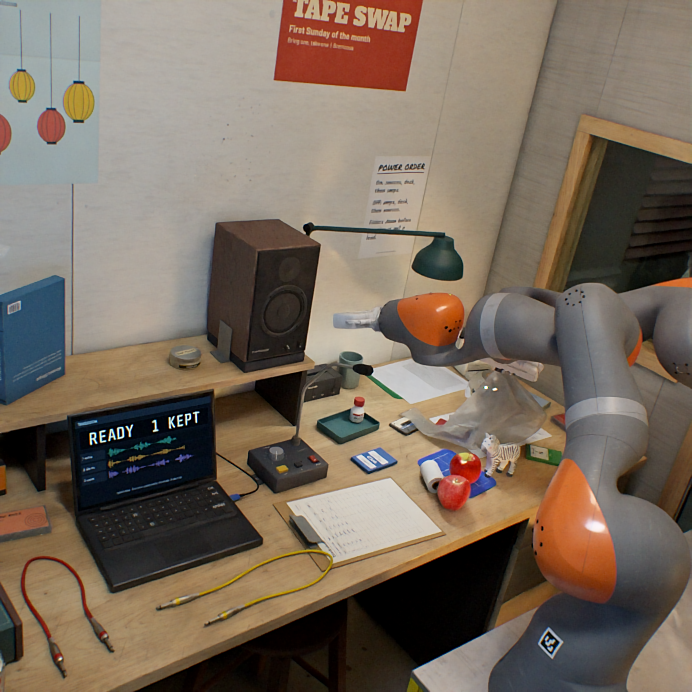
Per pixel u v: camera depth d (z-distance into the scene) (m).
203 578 1.477
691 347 1.427
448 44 2.054
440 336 1.639
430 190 2.253
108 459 1.565
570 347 1.333
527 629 1.313
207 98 1.704
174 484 1.668
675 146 1.995
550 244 2.353
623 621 1.188
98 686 1.228
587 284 1.375
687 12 1.932
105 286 1.753
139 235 1.749
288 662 1.706
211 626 1.374
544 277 2.390
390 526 1.701
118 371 1.733
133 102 1.608
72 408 1.568
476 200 2.395
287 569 1.535
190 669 1.884
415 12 1.942
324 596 1.484
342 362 2.225
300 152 1.917
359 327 1.763
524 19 2.183
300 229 2.023
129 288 1.792
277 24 1.728
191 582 1.463
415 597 2.292
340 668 1.929
